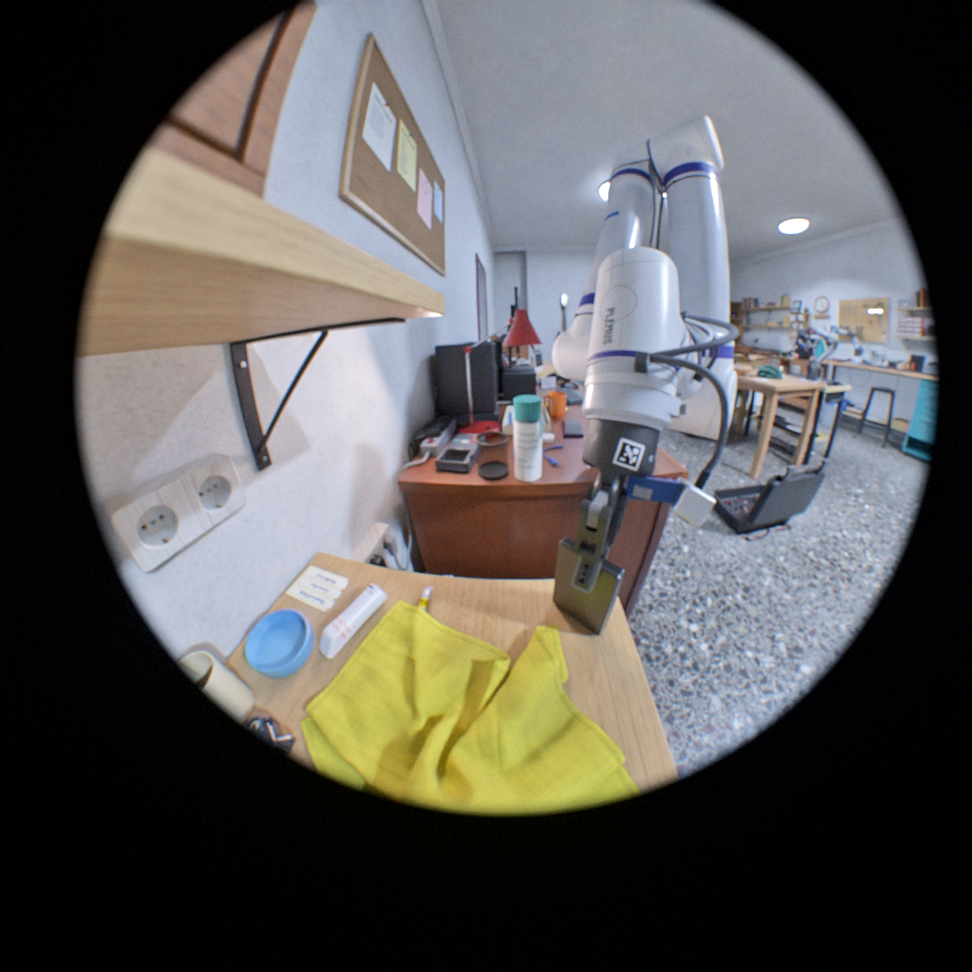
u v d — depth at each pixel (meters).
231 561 0.169
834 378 2.001
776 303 2.835
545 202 2.541
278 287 0.062
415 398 0.827
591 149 1.567
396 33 0.365
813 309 2.260
